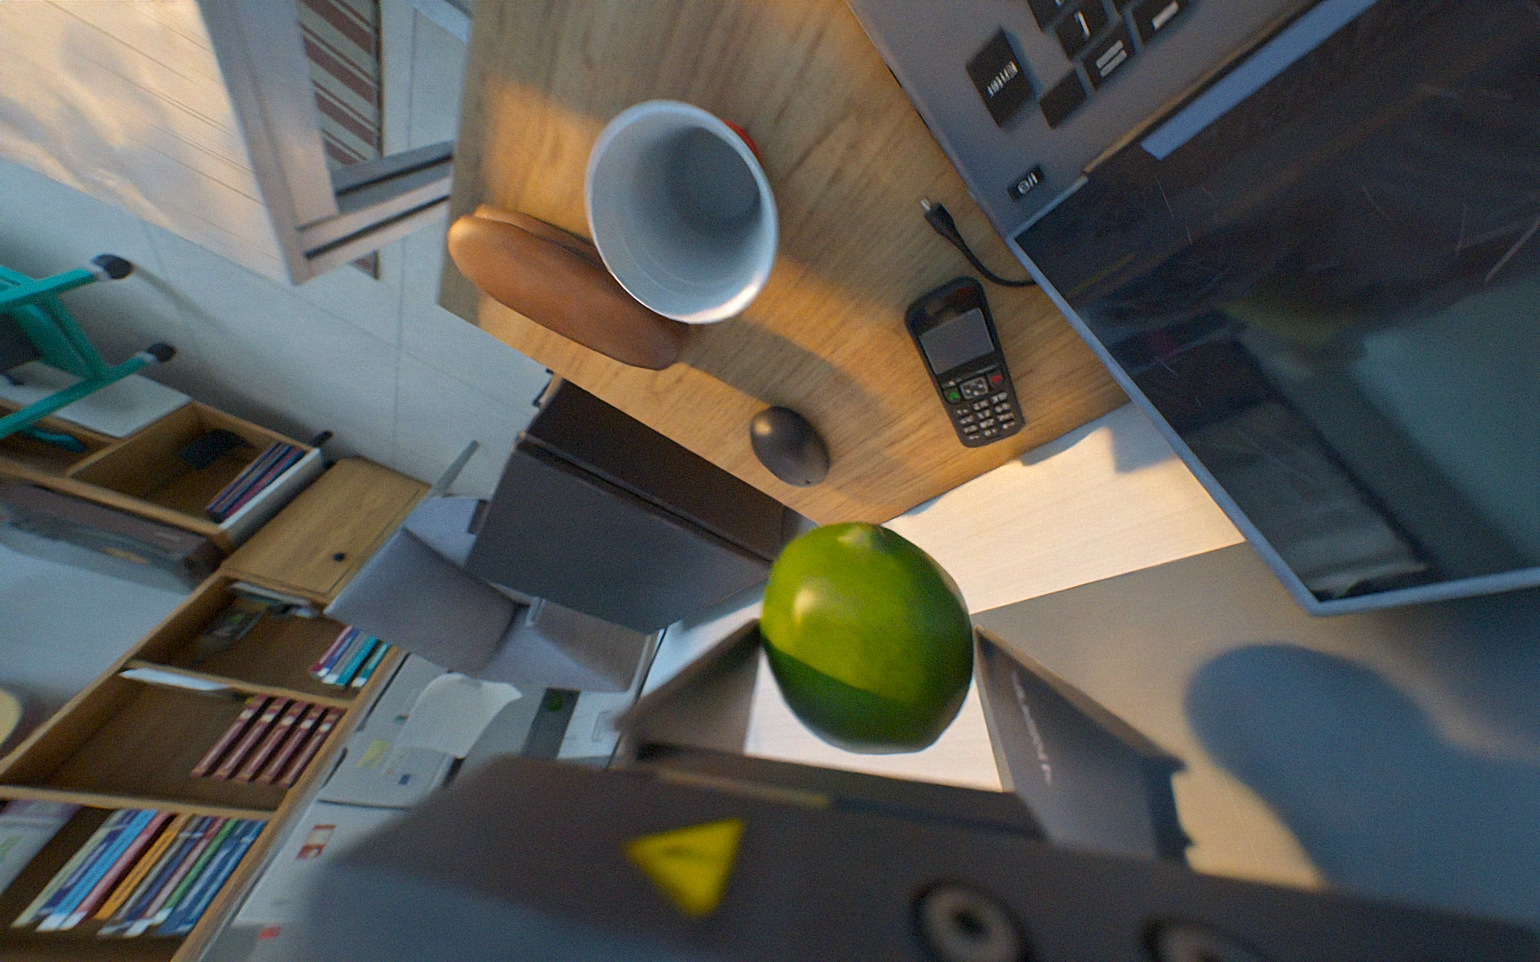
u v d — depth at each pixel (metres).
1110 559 0.286
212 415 1.463
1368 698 0.177
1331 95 0.149
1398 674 0.174
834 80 0.204
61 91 0.218
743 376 0.345
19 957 0.938
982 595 0.347
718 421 0.387
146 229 1.089
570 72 0.212
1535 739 0.147
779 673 0.108
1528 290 0.111
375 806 2.491
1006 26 0.176
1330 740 0.179
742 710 0.104
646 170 0.189
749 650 0.113
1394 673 0.175
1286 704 0.193
